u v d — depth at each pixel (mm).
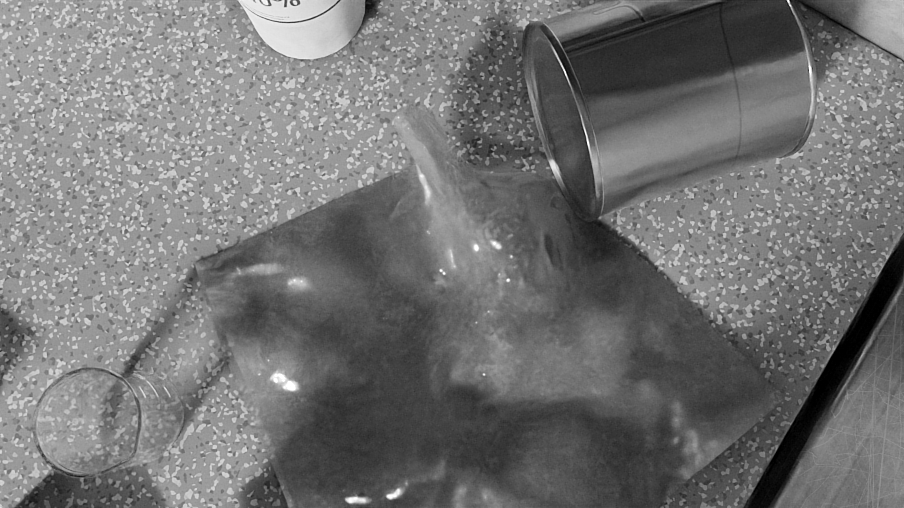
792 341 415
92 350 420
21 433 413
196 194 434
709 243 425
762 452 405
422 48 446
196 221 431
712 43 337
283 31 408
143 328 422
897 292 421
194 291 425
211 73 446
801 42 339
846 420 408
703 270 422
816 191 429
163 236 430
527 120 438
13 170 438
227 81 445
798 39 338
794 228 425
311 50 431
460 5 451
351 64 445
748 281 421
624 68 336
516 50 445
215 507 405
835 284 420
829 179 430
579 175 383
